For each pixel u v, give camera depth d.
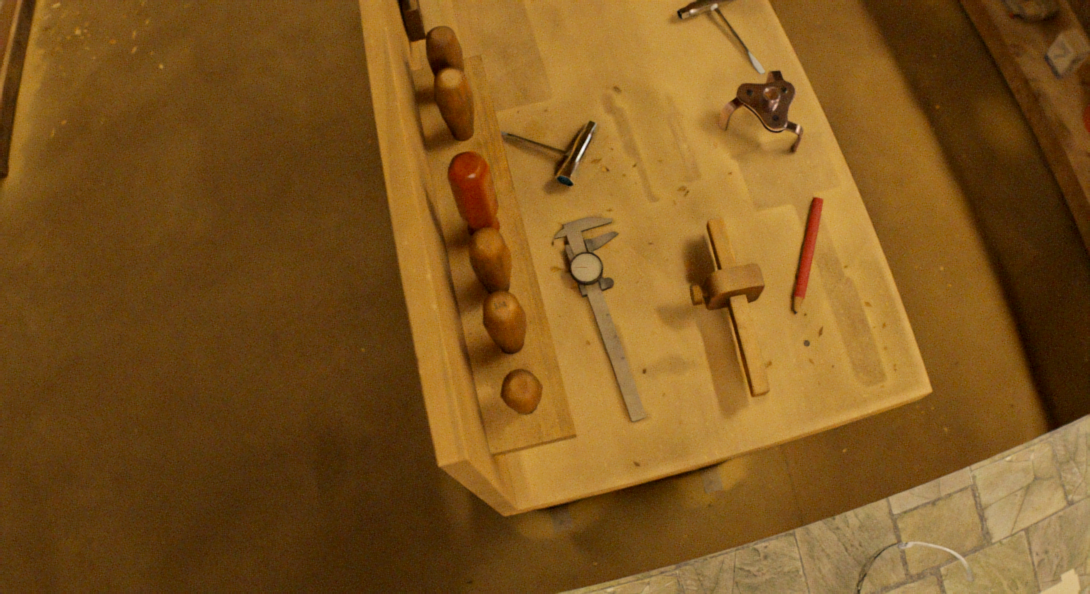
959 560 0.834
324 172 1.940
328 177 1.933
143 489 1.681
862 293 0.851
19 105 2.132
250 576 1.601
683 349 0.843
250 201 1.926
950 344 1.685
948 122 1.892
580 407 0.828
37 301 1.874
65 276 1.894
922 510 0.861
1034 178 1.821
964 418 1.621
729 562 0.861
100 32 2.203
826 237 0.877
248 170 1.959
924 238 1.781
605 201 0.908
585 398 0.831
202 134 2.013
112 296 1.861
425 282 0.498
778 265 0.869
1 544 1.638
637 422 0.819
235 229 1.901
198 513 1.656
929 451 1.604
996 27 1.806
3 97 2.042
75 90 2.124
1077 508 0.836
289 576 1.599
